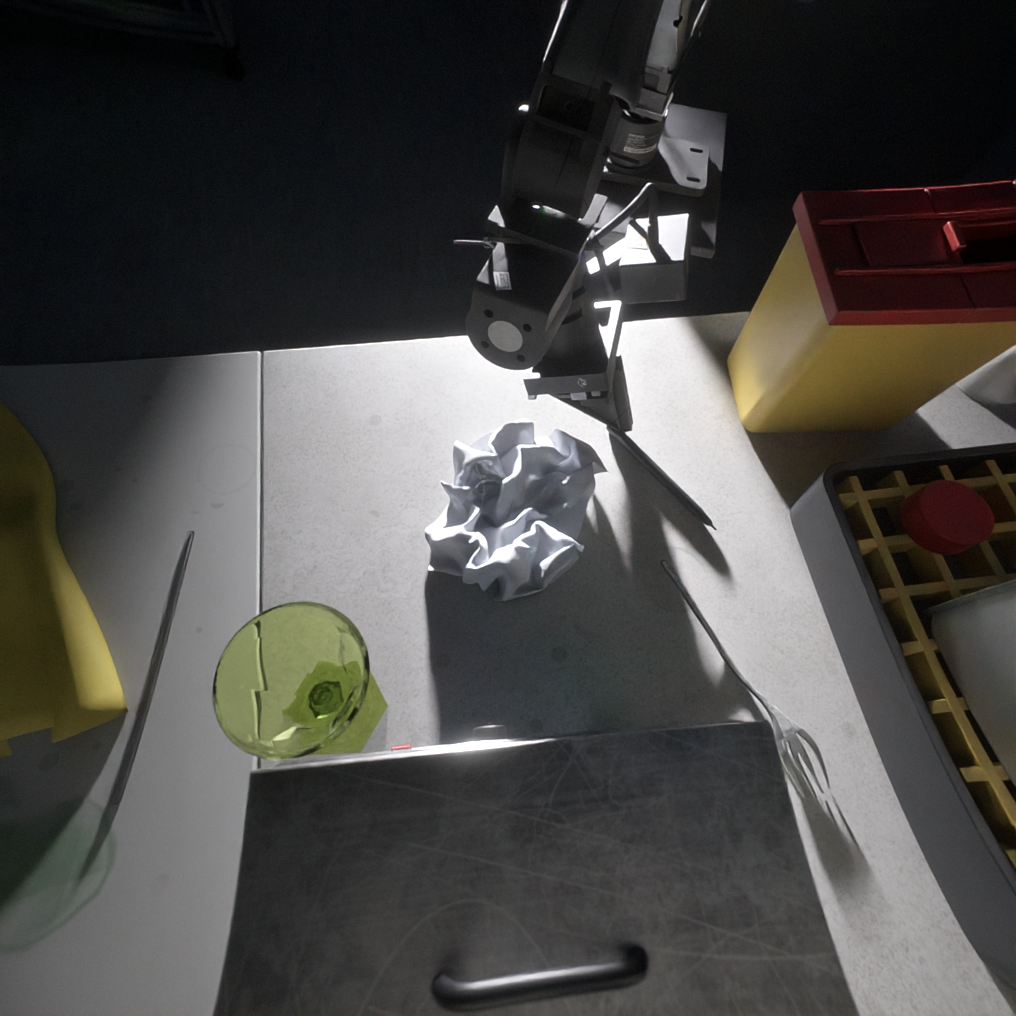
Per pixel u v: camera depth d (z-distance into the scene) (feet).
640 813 0.959
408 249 6.172
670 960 0.890
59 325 5.501
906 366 1.750
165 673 1.650
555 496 1.923
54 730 1.583
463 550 1.718
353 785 0.945
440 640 1.735
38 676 1.629
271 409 1.992
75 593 1.691
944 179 7.091
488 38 7.586
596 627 1.784
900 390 1.871
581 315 1.705
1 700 1.605
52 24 6.889
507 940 0.882
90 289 5.679
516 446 1.915
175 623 1.703
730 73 5.527
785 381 1.809
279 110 6.810
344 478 1.914
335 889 0.891
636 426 2.071
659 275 1.514
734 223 6.652
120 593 1.725
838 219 1.598
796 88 5.773
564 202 1.414
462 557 1.729
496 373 2.115
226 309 5.711
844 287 1.527
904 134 6.457
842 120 6.158
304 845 0.910
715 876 0.933
